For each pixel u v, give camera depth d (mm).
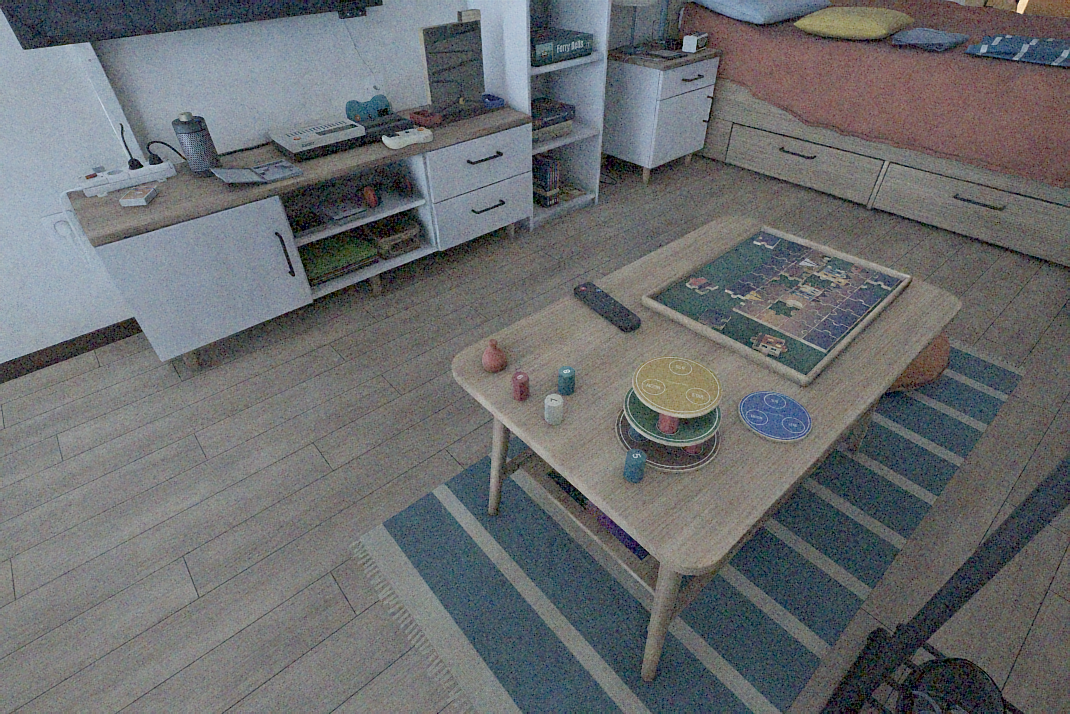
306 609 1099
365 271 1872
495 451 1104
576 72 2283
